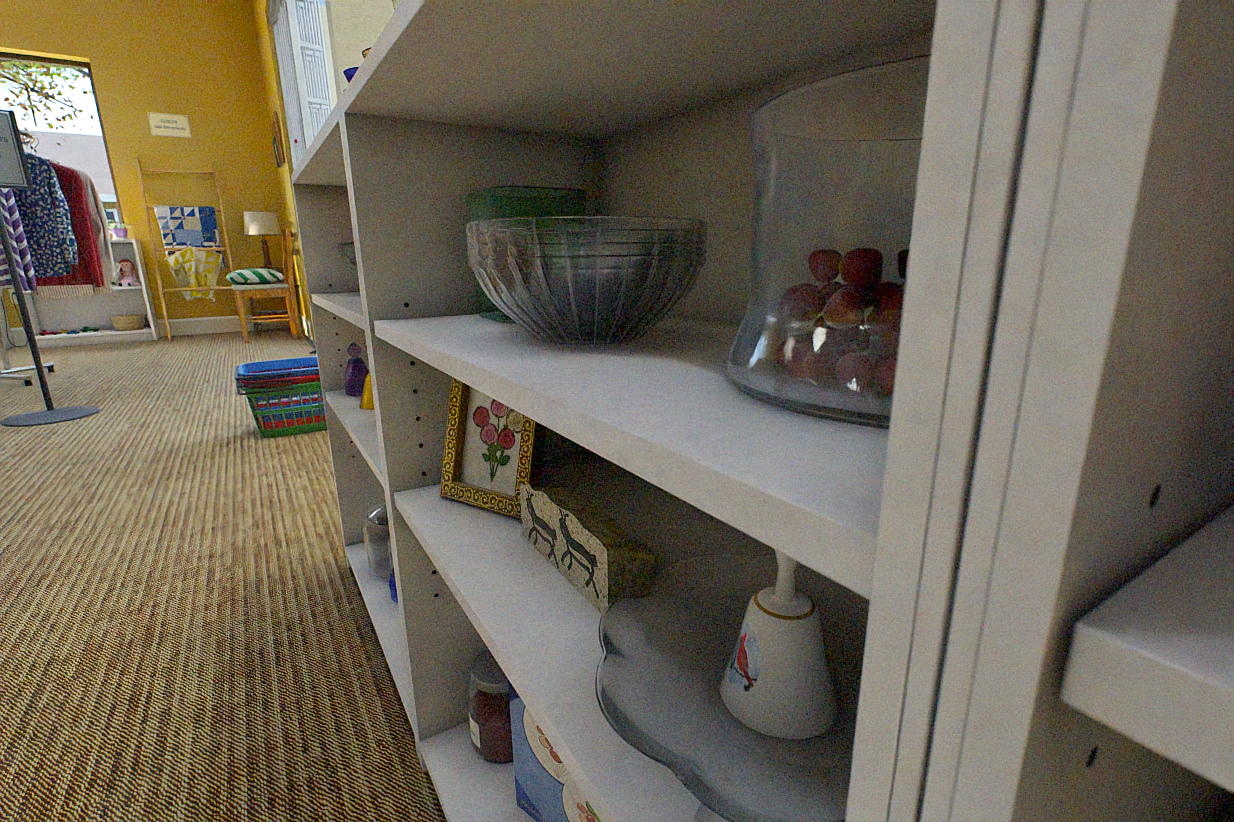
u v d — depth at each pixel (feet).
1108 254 0.282
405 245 2.027
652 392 0.900
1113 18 0.268
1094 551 0.342
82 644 3.382
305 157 2.831
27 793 2.434
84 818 2.321
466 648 2.495
